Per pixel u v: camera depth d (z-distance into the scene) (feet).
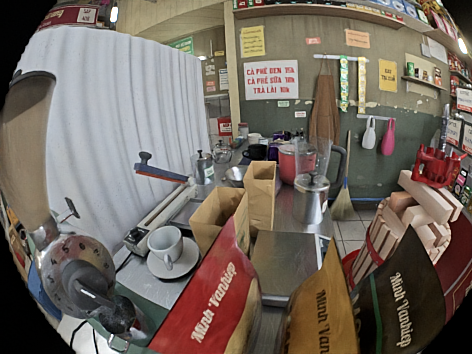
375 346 0.206
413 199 1.511
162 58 2.325
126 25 4.754
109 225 1.534
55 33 0.484
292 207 1.779
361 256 2.045
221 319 0.354
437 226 1.156
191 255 1.302
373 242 1.797
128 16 4.555
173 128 2.854
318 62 4.278
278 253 1.151
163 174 1.683
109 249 1.437
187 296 0.273
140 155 1.403
